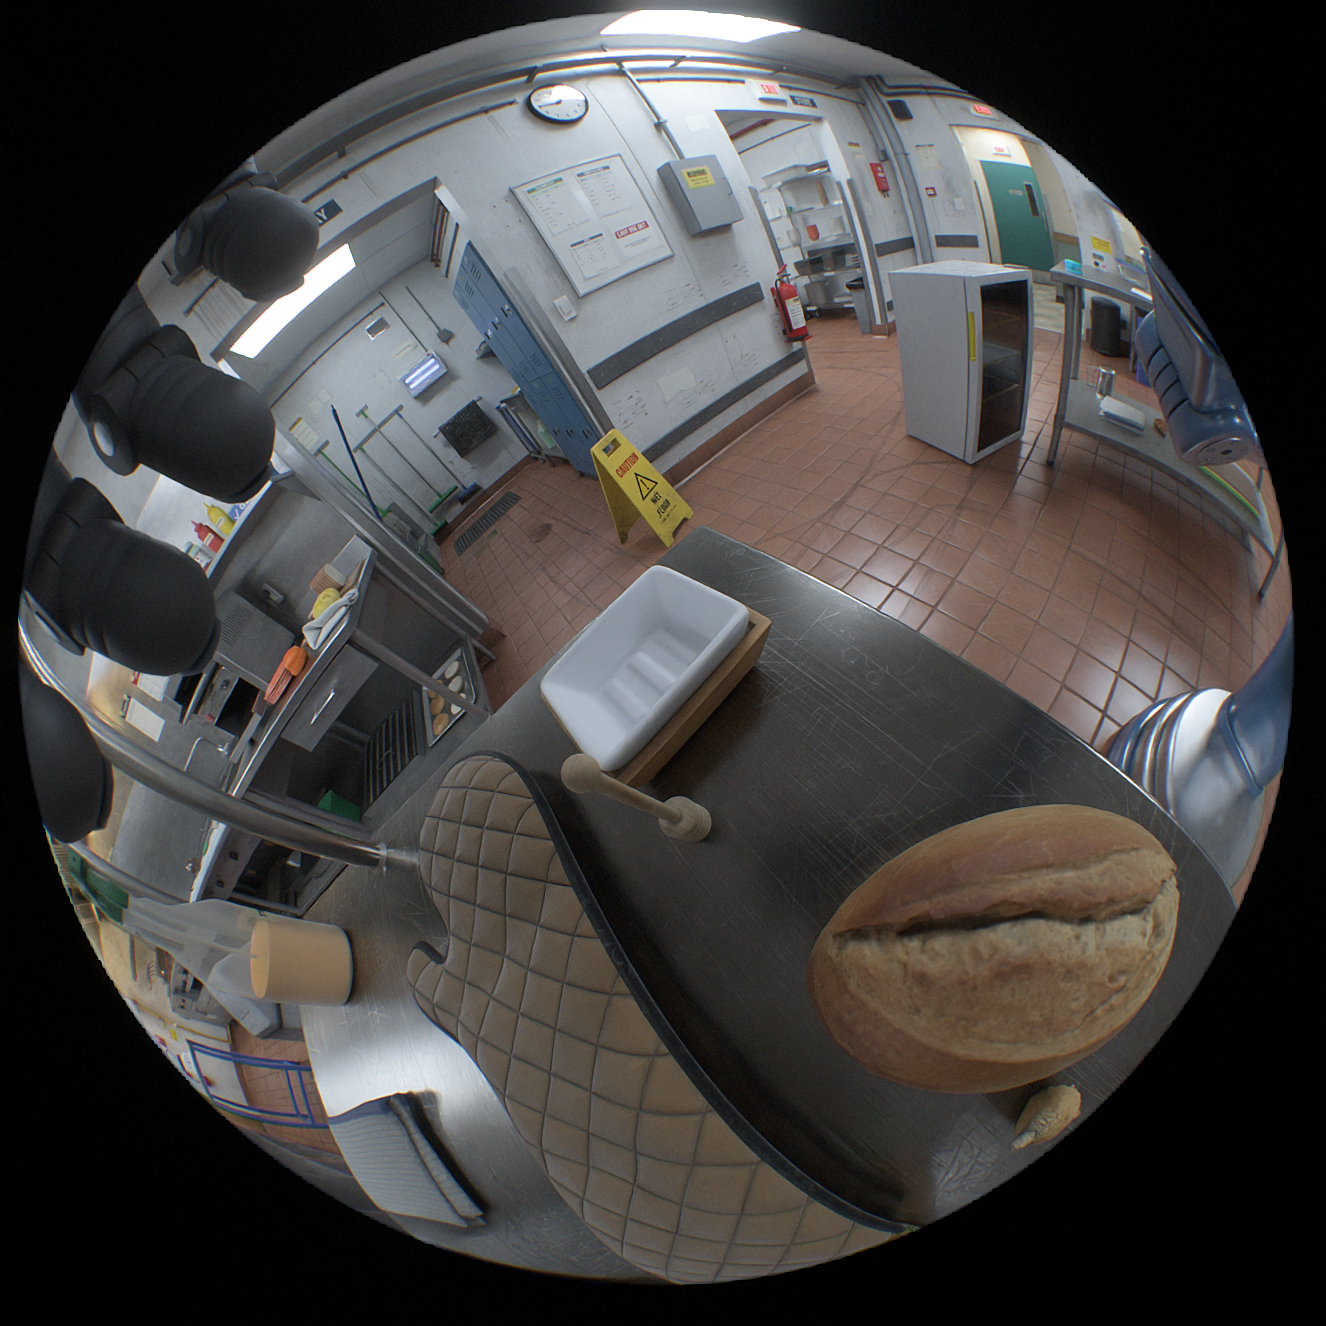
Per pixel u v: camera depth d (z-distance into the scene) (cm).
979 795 12.6
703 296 155.3
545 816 19.6
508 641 203.7
